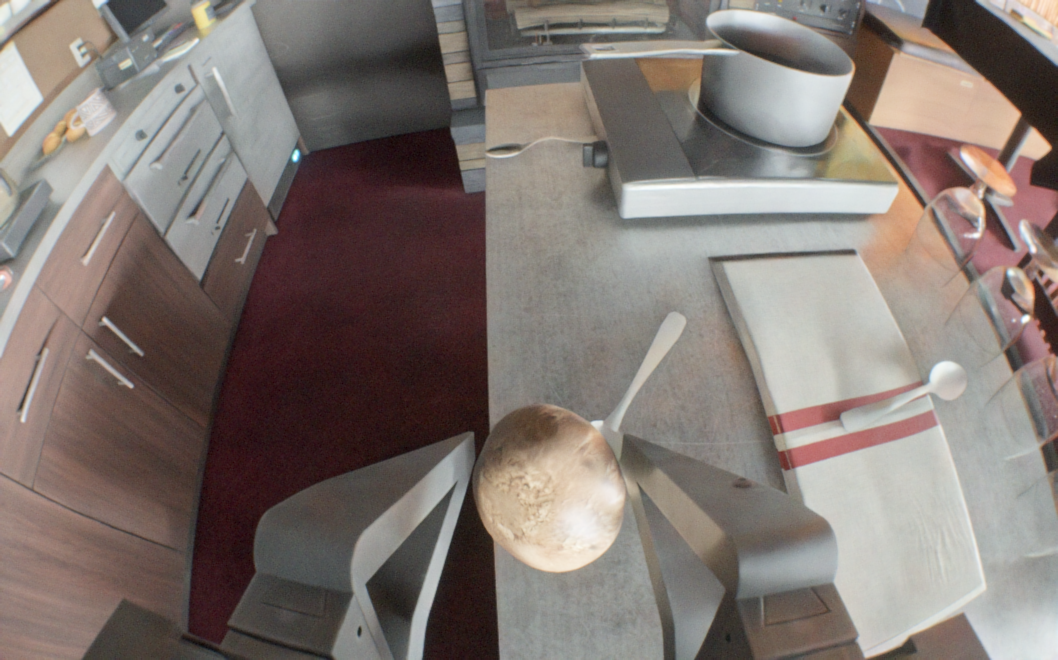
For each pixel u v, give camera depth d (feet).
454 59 4.829
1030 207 4.156
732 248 1.532
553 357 1.352
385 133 7.122
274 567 0.216
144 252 3.373
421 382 4.692
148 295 3.429
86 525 2.292
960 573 0.837
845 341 1.291
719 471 0.323
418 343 4.946
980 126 4.670
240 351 5.058
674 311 1.408
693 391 1.261
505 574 1.037
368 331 5.076
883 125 5.005
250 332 5.201
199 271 4.235
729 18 1.597
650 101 1.717
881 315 1.332
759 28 1.632
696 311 1.402
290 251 5.892
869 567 0.918
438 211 6.033
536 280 1.506
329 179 6.683
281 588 0.210
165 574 3.041
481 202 6.062
